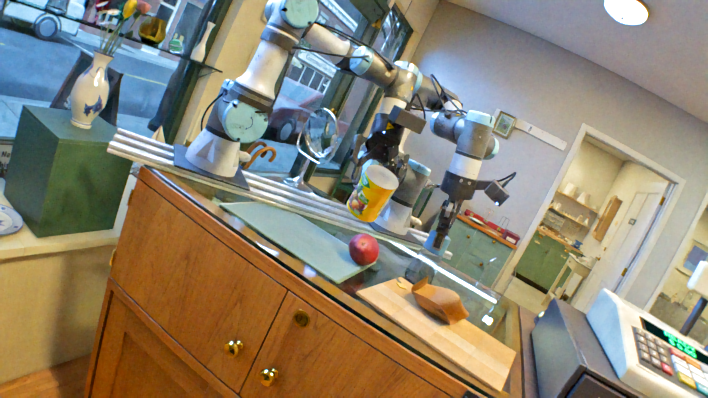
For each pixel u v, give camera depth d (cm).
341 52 92.0
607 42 290.1
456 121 85.8
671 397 48.7
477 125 80.8
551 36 346.6
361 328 64.3
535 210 372.7
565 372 56.2
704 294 68.5
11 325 96.4
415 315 72.8
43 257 99.2
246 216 82.1
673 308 526.2
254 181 102.2
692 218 311.7
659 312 536.0
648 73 293.9
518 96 376.2
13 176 100.1
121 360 90.7
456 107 96.7
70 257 108.4
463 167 82.9
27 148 96.4
